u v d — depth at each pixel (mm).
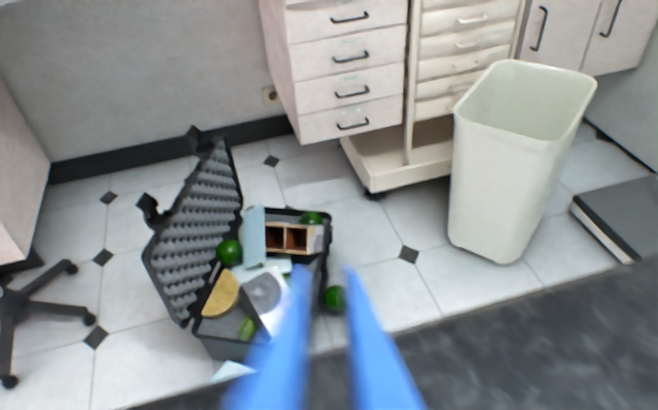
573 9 1482
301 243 1420
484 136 1227
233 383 512
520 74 1457
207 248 1355
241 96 1963
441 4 1340
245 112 2016
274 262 1379
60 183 1981
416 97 1524
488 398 476
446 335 534
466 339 528
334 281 1507
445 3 1341
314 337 1364
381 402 111
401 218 1692
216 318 1280
